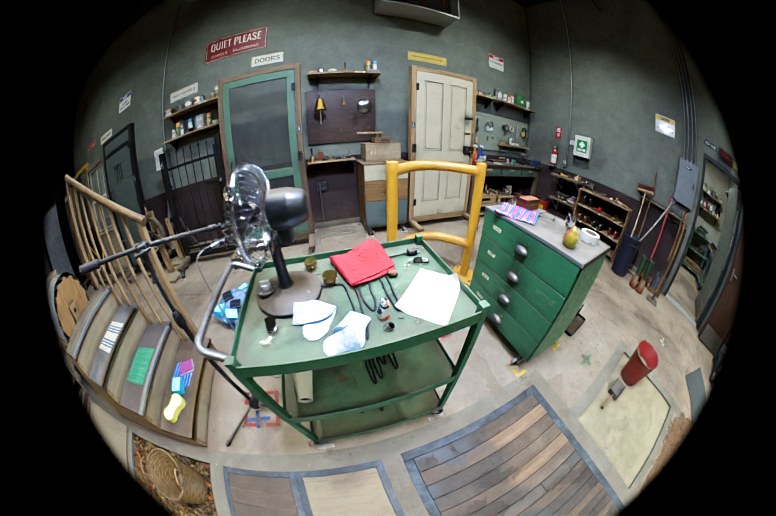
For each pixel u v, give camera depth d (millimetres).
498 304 1287
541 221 1103
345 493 516
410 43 2197
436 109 2314
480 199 1626
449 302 584
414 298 601
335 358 411
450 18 1859
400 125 2748
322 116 2352
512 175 3194
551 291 880
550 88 2620
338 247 2533
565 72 2177
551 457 534
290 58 1858
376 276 672
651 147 1244
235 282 1864
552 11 1619
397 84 2457
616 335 1113
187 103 1484
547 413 793
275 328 468
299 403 585
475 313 511
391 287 636
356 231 2903
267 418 816
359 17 1822
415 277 687
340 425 775
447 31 2202
